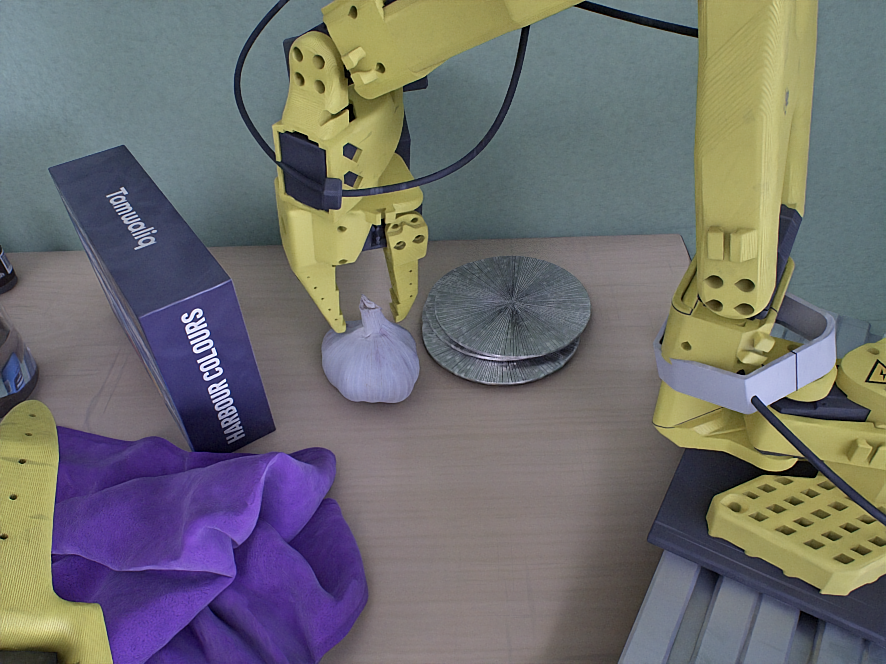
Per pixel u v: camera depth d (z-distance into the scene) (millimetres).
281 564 333
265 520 359
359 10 258
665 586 304
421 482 396
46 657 142
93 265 463
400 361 413
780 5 192
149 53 474
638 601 342
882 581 296
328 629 317
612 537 367
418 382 450
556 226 565
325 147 295
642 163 528
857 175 534
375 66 269
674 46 471
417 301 506
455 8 238
